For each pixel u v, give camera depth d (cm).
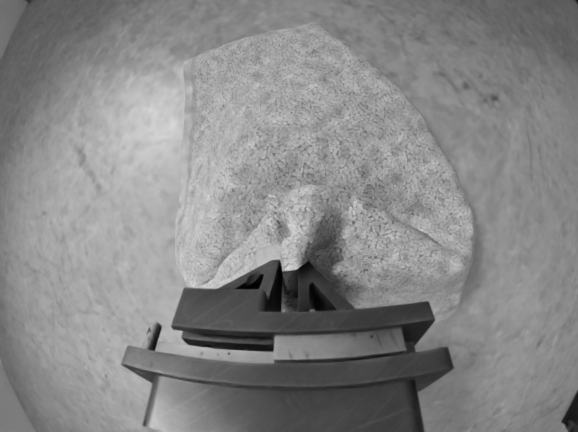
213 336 7.9
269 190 14.4
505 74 17.3
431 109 18.1
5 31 20.4
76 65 20.6
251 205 14.6
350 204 12.8
